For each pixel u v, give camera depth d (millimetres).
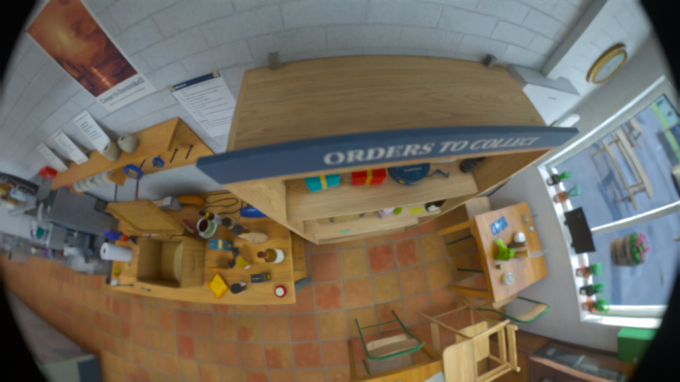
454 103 422
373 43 473
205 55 408
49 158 416
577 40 311
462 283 1690
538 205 1205
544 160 1107
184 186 1099
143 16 247
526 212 1244
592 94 595
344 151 293
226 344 1454
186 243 902
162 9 256
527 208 1258
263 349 1462
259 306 1645
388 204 773
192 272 885
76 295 1368
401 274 1769
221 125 679
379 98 422
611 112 503
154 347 1320
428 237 1912
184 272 837
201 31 344
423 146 308
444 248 1856
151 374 1155
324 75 460
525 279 1026
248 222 1144
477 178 790
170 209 1174
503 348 843
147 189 1035
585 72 468
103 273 1030
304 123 392
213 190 1231
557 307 896
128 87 390
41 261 1429
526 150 381
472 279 1698
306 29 413
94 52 243
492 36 425
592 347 479
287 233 1118
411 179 745
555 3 260
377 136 279
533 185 1250
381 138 277
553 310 928
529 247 1123
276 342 1500
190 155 783
